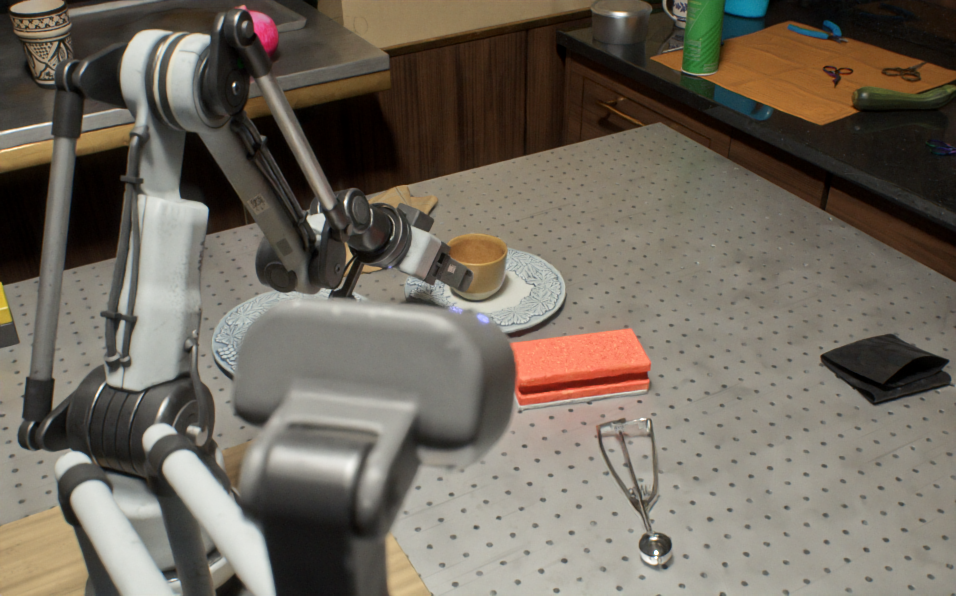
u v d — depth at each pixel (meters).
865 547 0.893
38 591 0.846
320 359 0.239
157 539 0.711
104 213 1.719
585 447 1.011
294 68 1.597
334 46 1.688
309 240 0.865
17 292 1.278
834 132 1.547
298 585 0.222
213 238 1.393
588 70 1.986
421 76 1.920
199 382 0.689
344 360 0.238
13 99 1.495
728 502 0.943
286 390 0.240
